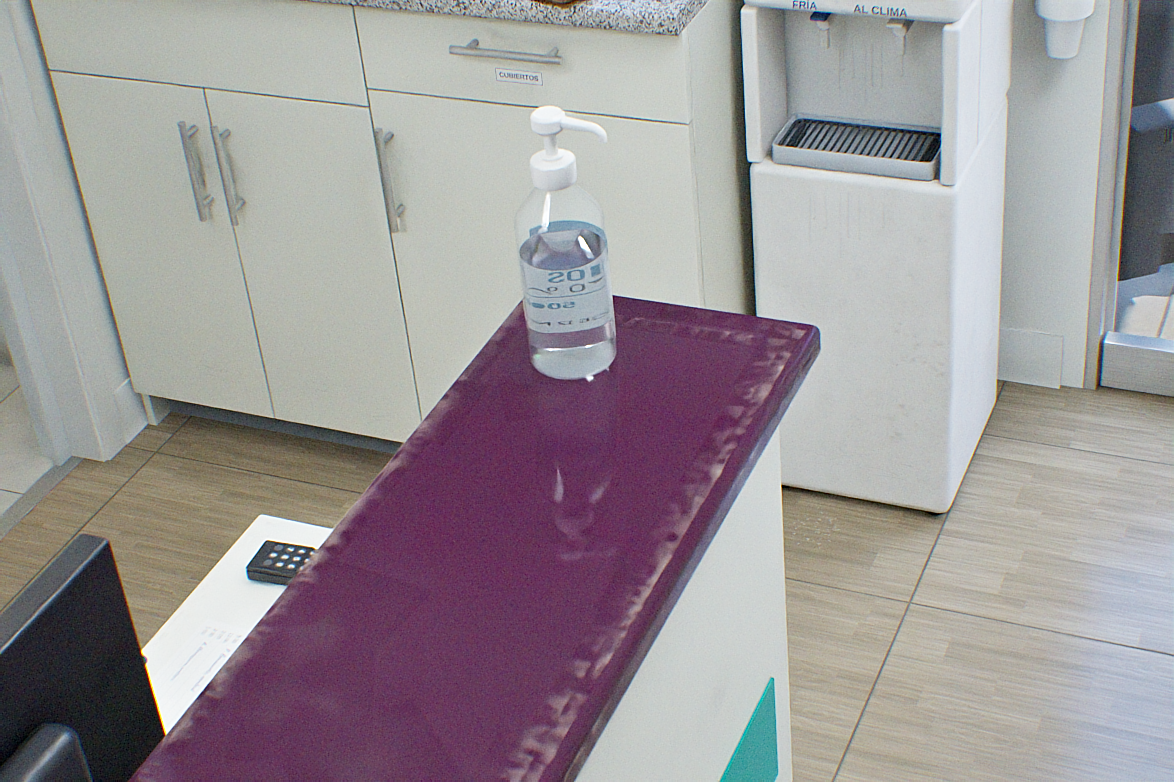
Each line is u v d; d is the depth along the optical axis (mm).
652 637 1302
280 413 3299
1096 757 2617
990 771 2613
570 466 1439
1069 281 3219
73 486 3339
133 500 3290
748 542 1600
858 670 2796
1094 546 2978
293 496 3261
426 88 2797
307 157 2958
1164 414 3242
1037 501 3080
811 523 3083
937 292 2820
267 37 2860
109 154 3119
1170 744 2625
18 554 3193
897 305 2860
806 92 2866
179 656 1774
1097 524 3021
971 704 2720
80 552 1222
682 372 1529
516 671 1259
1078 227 3157
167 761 1218
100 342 3332
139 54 2976
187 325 3269
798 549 3033
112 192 3164
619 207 2779
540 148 2776
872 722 2707
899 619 2879
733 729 1647
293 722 1238
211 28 2892
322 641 1300
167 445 3417
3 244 3158
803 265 2886
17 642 1162
